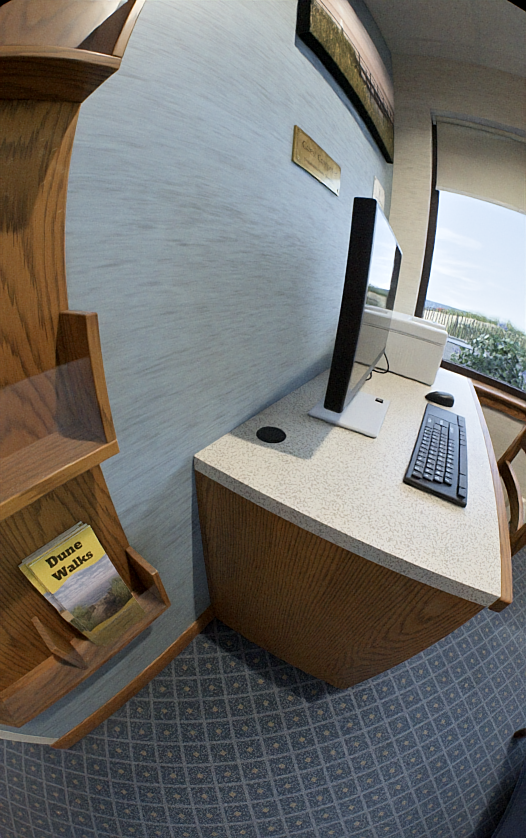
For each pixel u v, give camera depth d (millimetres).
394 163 924
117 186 204
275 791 321
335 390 430
